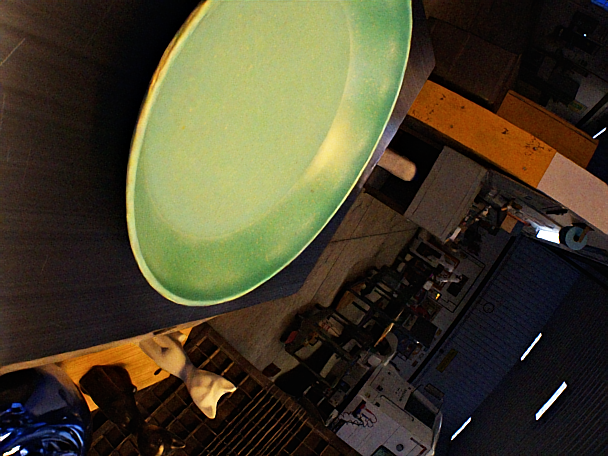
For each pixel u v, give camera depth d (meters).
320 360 8.426
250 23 0.107
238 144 0.139
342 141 0.195
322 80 0.159
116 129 0.097
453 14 2.935
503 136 2.062
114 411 0.301
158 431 0.299
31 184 0.084
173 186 0.124
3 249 0.086
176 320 0.185
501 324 13.145
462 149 2.598
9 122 0.071
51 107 0.078
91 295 0.125
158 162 0.112
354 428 6.410
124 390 0.326
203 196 0.140
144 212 0.111
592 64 7.488
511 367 12.943
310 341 4.247
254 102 0.132
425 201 2.398
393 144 2.953
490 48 2.378
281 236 0.191
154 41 0.091
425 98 2.264
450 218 2.329
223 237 0.166
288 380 6.573
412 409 14.713
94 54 0.079
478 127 2.127
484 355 13.428
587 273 8.701
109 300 0.134
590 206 1.849
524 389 10.494
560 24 6.935
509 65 2.324
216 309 0.215
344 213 0.305
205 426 1.919
